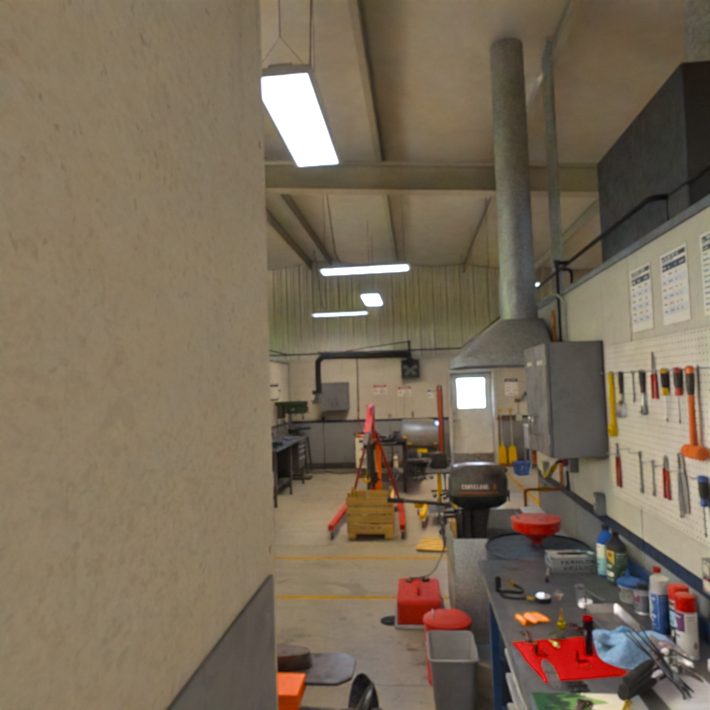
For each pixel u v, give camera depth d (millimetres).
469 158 6710
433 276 12760
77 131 252
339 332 12901
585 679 1764
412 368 12462
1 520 198
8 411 203
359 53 4440
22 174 215
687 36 2557
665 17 4031
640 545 2604
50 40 236
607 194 3198
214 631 394
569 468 3570
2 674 195
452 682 2980
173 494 337
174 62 363
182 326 359
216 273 426
